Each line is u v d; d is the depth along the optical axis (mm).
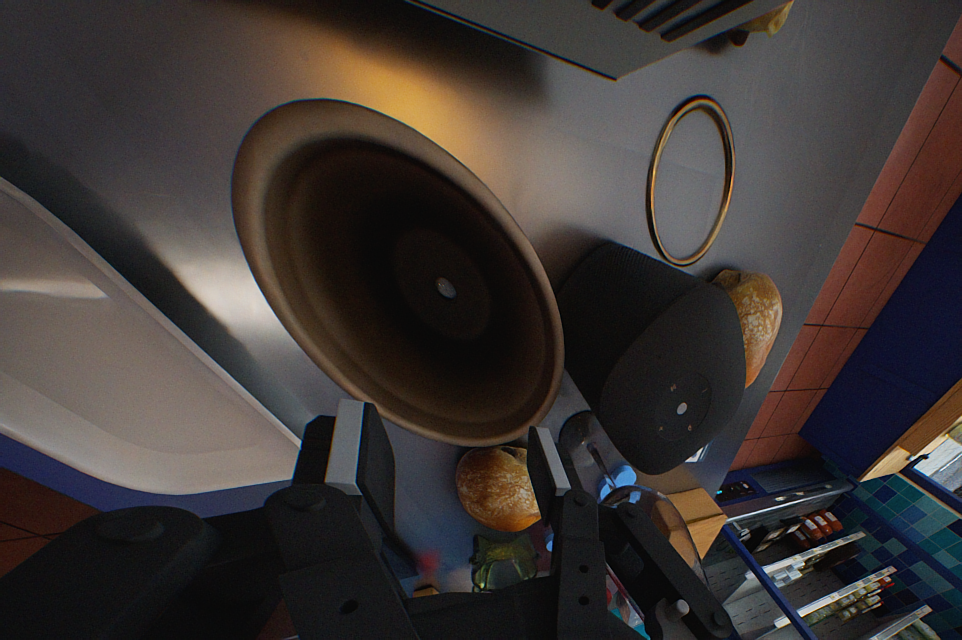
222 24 99
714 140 167
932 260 1153
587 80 135
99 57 96
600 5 66
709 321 126
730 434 386
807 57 156
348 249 121
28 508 725
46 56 93
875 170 211
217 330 149
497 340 185
